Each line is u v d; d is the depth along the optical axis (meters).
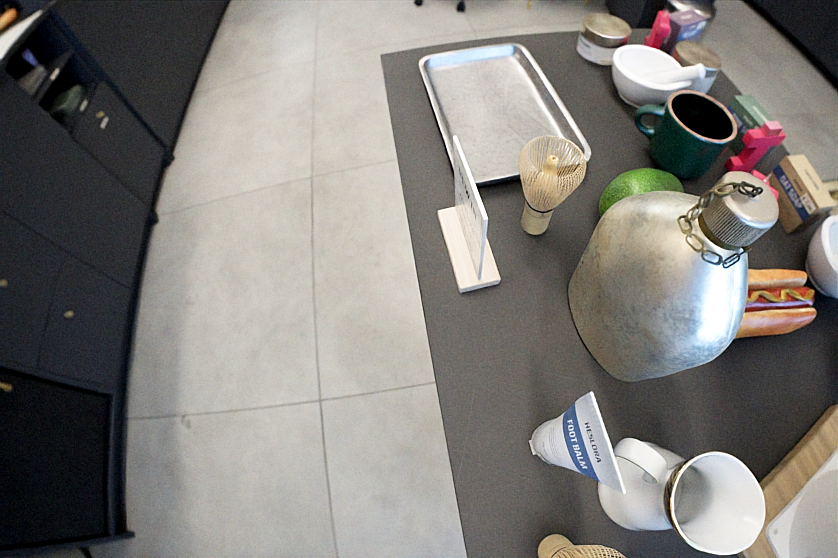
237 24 2.229
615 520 0.246
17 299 0.735
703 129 0.381
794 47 1.764
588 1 1.990
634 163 0.405
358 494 0.965
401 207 1.377
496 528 0.262
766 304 0.275
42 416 0.739
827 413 0.253
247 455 1.030
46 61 0.977
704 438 0.272
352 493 0.967
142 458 1.033
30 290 0.783
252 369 1.151
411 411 1.059
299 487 0.981
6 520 0.533
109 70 1.162
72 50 0.989
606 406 0.295
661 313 0.202
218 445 1.047
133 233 1.275
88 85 1.119
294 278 1.285
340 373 1.125
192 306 1.272
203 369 1.162
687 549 0.233
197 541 0.913
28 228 0.797
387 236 1.327
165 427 1.079
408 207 0.402
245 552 0.899
